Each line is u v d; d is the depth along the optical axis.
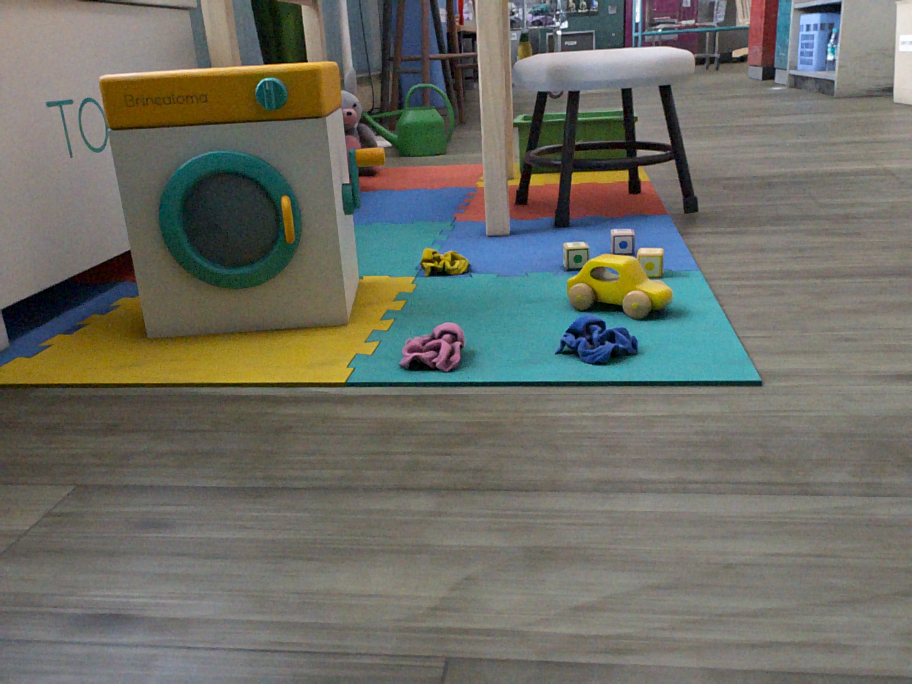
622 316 0.972
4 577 0.546
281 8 2.401
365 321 1.009
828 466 0.624
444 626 0.475
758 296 1.034
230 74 0.900
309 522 0.589
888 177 1.784
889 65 3.749
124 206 0.942
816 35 4.248
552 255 1.272
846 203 1.548
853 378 0.777
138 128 0.919
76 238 1.109
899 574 0.497
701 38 9.643
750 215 1.495
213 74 0.900
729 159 2.175
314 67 0.903
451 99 3.911
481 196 1.816
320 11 1.940
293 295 0.986
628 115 1.652
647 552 0.532
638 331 0.919
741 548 0.531
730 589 0.492
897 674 0.421
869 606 0.471
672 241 1.315
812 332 0.901
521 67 1.466
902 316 0.934
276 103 0.897
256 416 0.770
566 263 1.177
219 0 1.325
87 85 1.139
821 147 2.292
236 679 0.444
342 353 0.905
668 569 0.514
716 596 0.487
